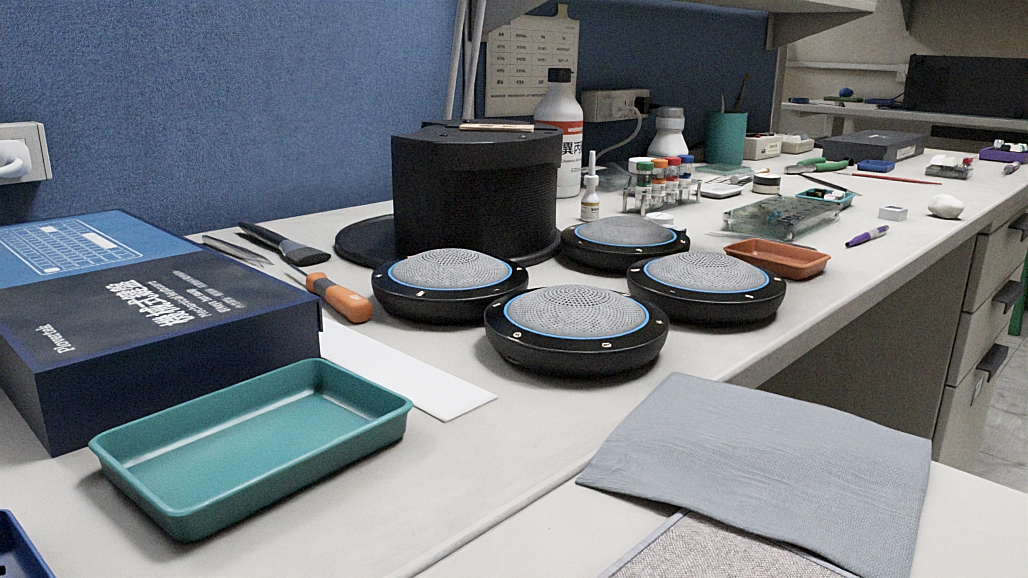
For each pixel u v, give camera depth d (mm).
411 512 311
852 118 3356
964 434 1386
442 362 460
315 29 837
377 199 957
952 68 2508
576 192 973
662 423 383
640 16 1281
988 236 1111
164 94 732
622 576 271
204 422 367
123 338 371
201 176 779
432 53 968
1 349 383
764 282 543
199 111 762
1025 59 2352
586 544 293
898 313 1230
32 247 533
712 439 356
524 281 546
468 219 627
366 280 618
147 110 723
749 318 517
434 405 401
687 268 542
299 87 839
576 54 1178
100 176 705
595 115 1198
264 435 366
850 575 271
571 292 471
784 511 313
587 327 440
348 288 597
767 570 274
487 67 1041
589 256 641
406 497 322
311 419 383
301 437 365
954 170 1179
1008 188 1108
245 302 426
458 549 290
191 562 278
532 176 649
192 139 763
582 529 302
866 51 3249
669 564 277
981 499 324
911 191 1064
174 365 380
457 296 508
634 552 283
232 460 344
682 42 1397
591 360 423
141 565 275
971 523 307
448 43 984
